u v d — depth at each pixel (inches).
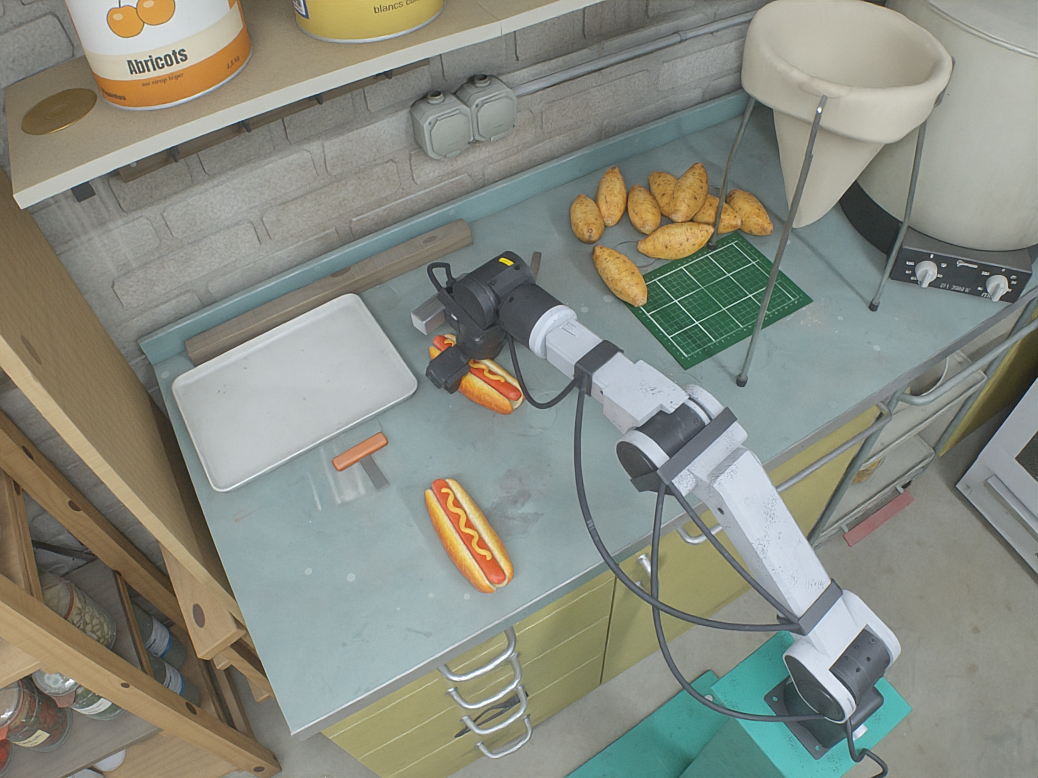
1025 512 63.89
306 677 32.12
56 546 48.86
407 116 41.58
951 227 41.10
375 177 43.41
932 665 63.97
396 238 46.13
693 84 51.53
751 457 26.33
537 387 40.77
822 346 41.65
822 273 44.91
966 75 34.58
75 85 26.85
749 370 40.88
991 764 58.31
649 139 51.49
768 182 49.97
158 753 56.55
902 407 56.10
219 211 39.46
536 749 61.92
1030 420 59.77
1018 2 32.39
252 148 37.93
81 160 23.68
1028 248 41.98
